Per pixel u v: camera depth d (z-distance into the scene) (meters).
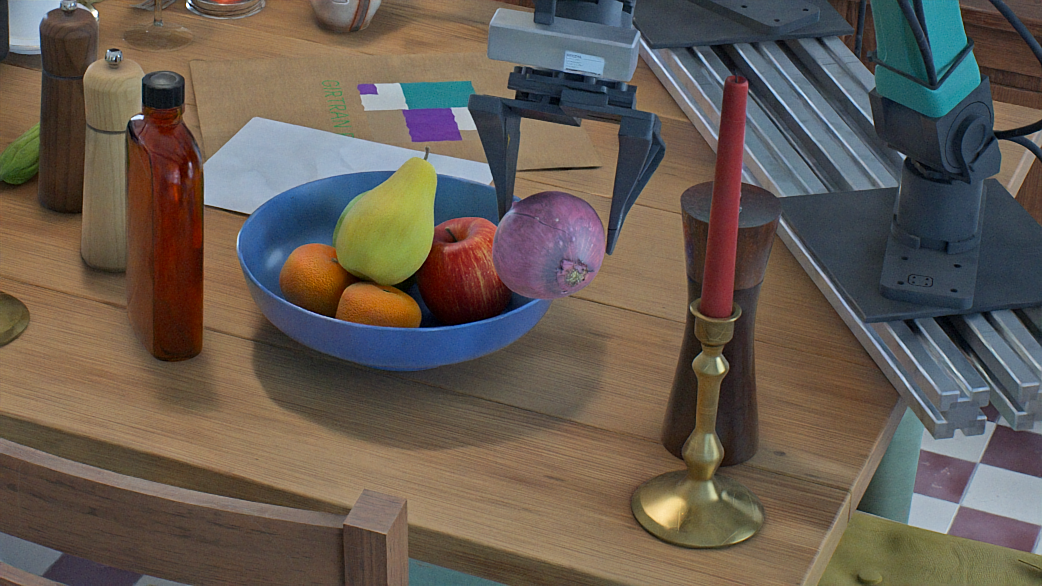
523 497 1.918
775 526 1.897
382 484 1.926
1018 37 3.508
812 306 2.177
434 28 2.639
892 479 2.611
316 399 2.025
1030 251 2.174
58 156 2.253
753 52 2.516
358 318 2.028
